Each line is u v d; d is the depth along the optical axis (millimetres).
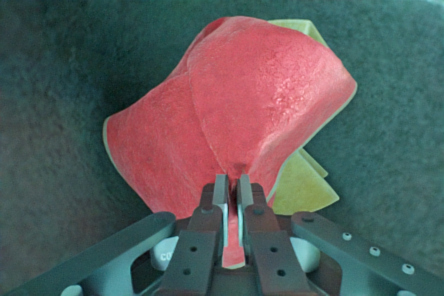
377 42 224
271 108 159
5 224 121
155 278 99
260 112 158
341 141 277
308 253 97
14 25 130
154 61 275
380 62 230
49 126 167
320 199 232
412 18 188
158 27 255
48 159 162
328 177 275
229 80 158
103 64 222
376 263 77
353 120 267
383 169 227
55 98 173
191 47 189
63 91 181
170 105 177
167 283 66
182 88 175
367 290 77
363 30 229
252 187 139
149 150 190
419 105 204
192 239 82
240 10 270
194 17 267
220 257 109
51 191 157
